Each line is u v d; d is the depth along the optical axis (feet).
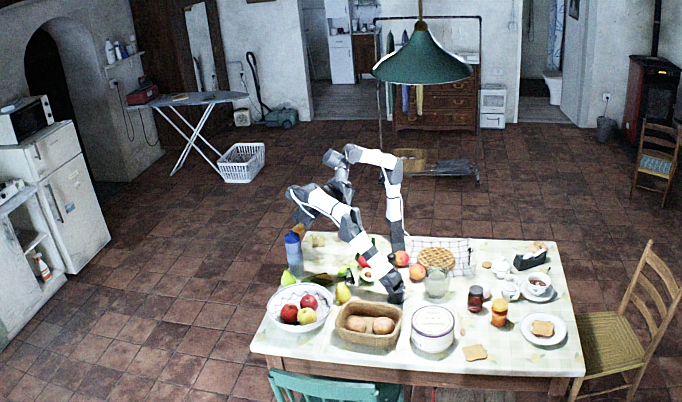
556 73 20.373
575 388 6.320
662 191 13.251
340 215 6.352
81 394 8.281
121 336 9.795
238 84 20.879
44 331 9.931
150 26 16.275
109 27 15.136
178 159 18.492
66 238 11.377
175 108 17.760
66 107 15.994
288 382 5.168
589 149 16.320
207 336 9.731
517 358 5.430
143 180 17.035
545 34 23.231
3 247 9.350
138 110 15.591
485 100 18.030
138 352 9.368
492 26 17.394
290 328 5.942
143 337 9.757
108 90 15.457
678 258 10.337
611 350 6.563
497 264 6.703
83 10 13.725
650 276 9.948
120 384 8.552
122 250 12.915
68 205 11.439
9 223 9.547
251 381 8.589
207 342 9.570
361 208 13.961
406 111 13.572
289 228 13.326
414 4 17.645
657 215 12.132
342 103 22.882
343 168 6.754
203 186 16.127
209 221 13.993
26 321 10.184
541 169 15.215
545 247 7.205
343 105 22.593
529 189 14.115
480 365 5.414
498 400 6.061
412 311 6.378
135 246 13.062
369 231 12.871
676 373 7.378
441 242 7.740
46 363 9.001
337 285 6.562
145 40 16.593
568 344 5.498
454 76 4.777
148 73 16.462
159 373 8.824
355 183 15.385
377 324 5.985
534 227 12.296
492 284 6.698
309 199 6.604
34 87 15.708
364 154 6.790
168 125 18.207
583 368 5.121
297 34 19.217
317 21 25.589
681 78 16.109
